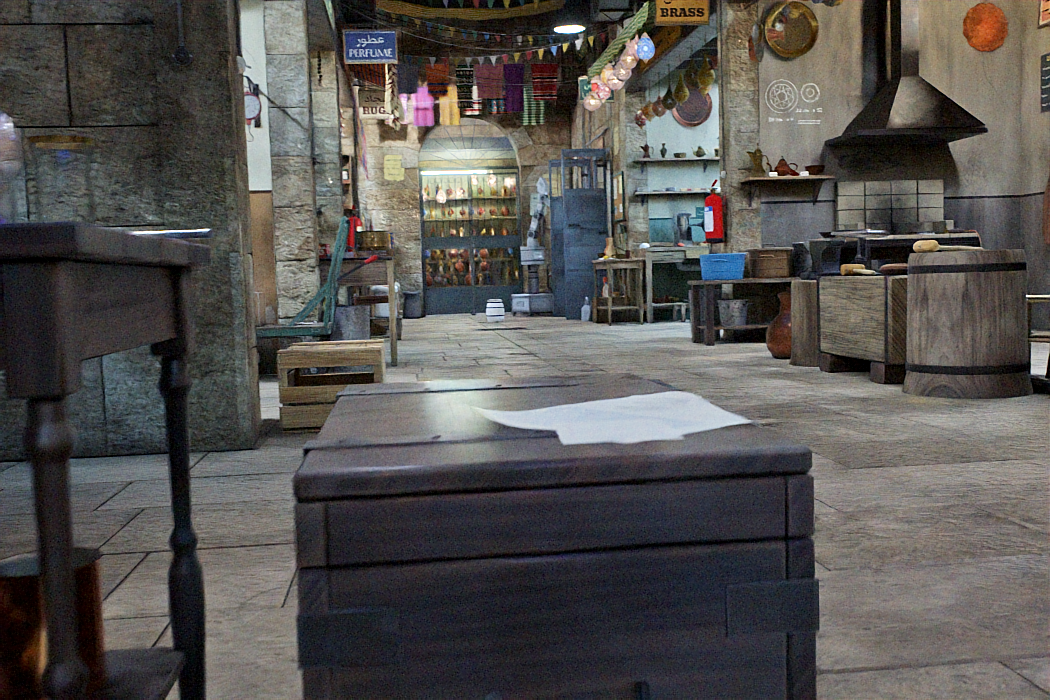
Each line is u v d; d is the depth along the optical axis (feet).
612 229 43.299
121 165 11.567
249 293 12.268
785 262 26.403
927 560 6.556
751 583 2.507
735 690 2.524
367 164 51.742
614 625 2.479
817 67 27.488
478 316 51.681
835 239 19.350
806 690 2.545
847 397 14.859
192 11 11.536
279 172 21.324
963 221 28.228
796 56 27.263
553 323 41.264
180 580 3.844
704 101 40.142
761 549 2.508
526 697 2.466
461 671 2.444
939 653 4.985
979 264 14.193
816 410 13.605
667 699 2.506
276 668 5.075
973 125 25.551
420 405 3.574
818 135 27.613
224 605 6.107
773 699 2.537
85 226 2.420
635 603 2.481
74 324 2.511
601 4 37.969
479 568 2.433
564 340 30.148
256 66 21.130
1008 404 13.577
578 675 2.477
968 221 28.244
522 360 23.394
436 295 52.872
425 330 38.963
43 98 11.423
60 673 2.495
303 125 21.317
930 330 14.610
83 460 11.529
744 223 27.546
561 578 2.457
